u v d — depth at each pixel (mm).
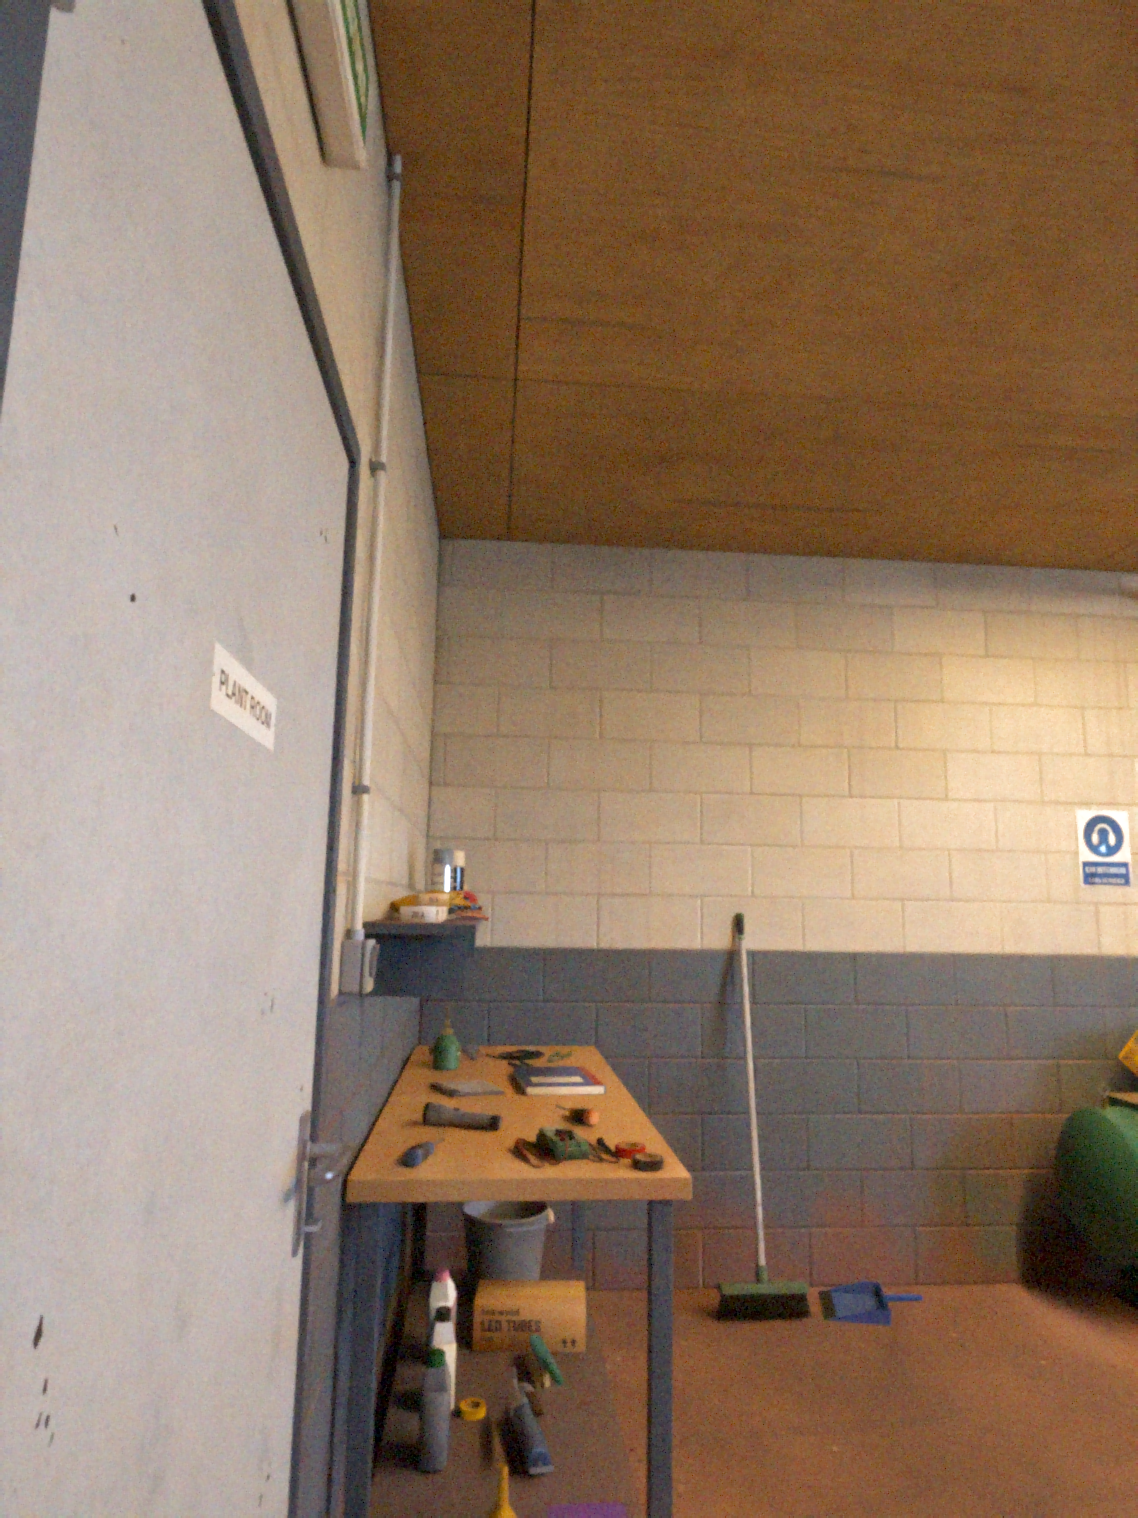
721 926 3595
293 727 1154
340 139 1171
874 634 3835
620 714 3690
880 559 3895
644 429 2870
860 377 2570
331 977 1420
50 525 516
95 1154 602
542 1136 1869
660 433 2892
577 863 3585
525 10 1533
